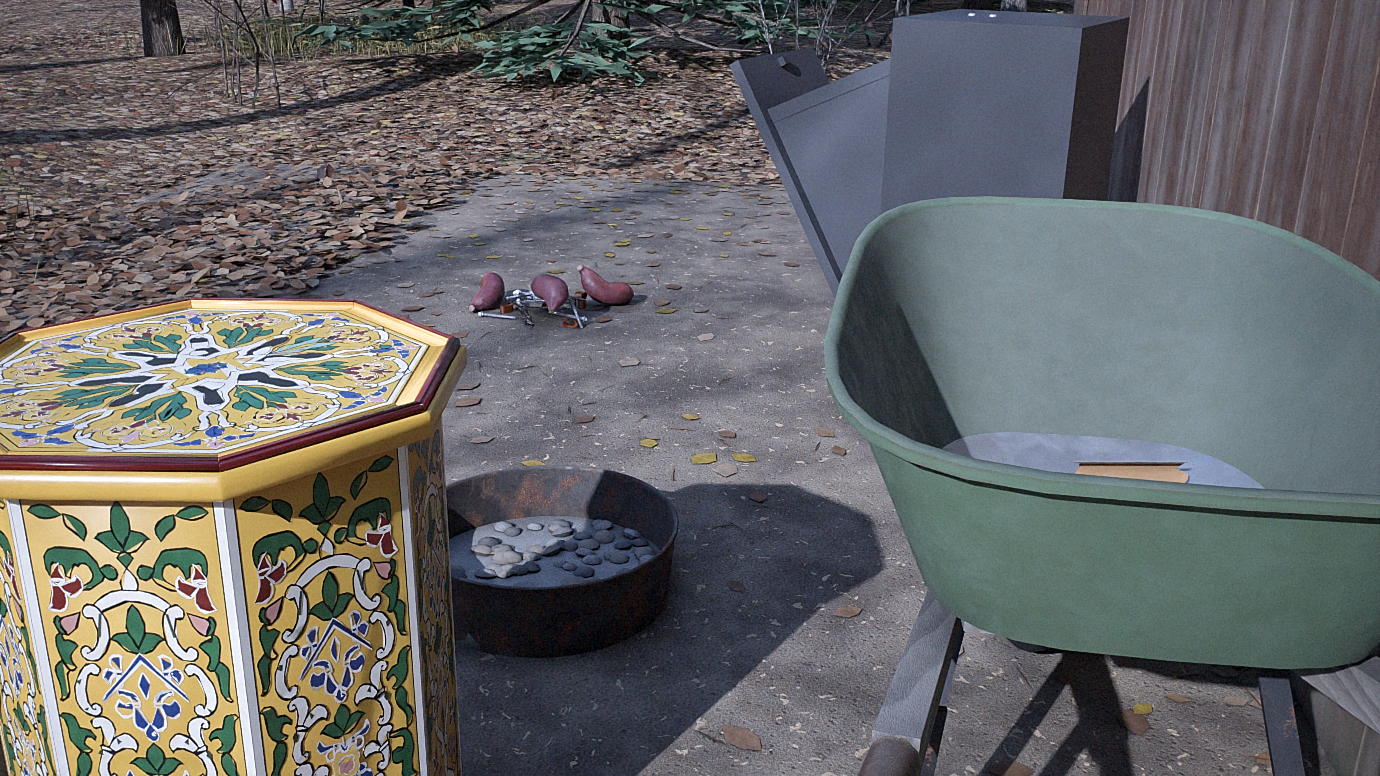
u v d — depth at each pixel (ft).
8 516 3.281
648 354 10.186
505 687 5.728
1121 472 4.785
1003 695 5.729
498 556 6.632
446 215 14.867
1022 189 8.299
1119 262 5.424
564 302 10.715
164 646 3.390
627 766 5.205
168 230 15.023
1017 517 3.166
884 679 5.837
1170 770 5.236
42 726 3.538
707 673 5.861
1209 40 7.984
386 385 3.716
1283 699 4.129
